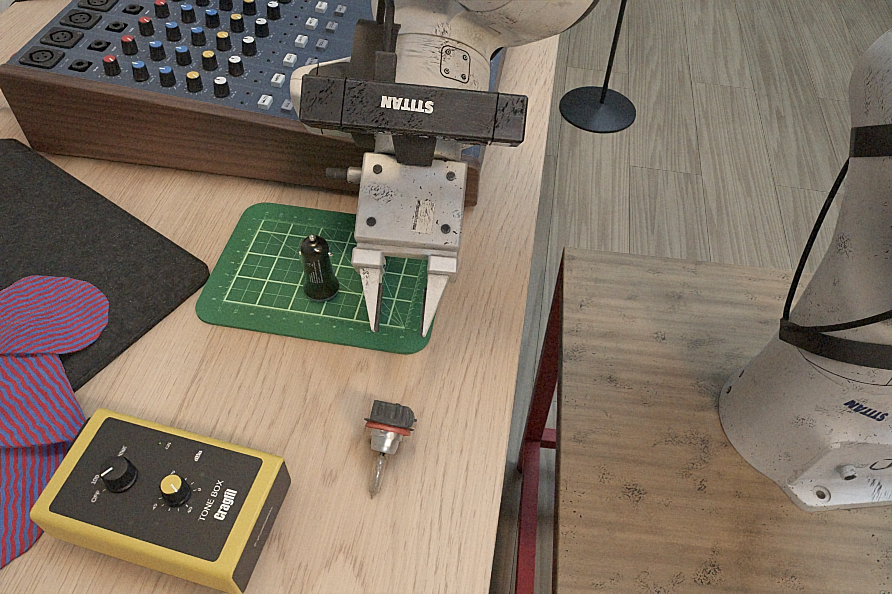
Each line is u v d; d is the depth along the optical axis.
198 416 0.462
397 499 0.428
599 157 1.841
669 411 0.692
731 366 0.728
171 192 0.604
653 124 1.941
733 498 0.633
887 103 0.452
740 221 1.694
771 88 2.074
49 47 0.596
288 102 0.578
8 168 0.592
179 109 0.561
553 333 0.925
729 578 0.586
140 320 0.504
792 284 0.592
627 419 0.685
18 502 0.417
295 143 0.568
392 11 0.380
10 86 0.572
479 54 0.454
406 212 0.446
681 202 1.734
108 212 0.568
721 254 1.620
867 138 0.472
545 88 0.716
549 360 0.973
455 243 0.443
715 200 1.741
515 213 0.594
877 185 0.474
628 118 1.939
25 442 0.431
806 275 0.814
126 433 0.411
